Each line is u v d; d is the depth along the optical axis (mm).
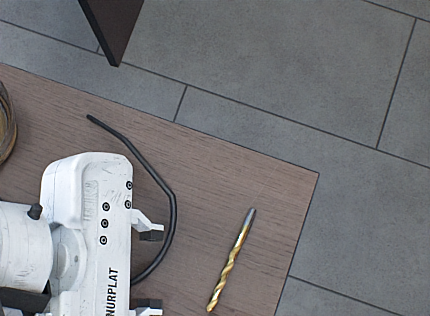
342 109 1638
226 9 1681
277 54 1661
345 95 1644
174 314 804
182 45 1664
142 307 738
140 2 1658
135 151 798
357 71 1655
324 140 1625
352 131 1629
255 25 1674
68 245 681
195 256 816
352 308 1556
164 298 807
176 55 1660
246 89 1646
